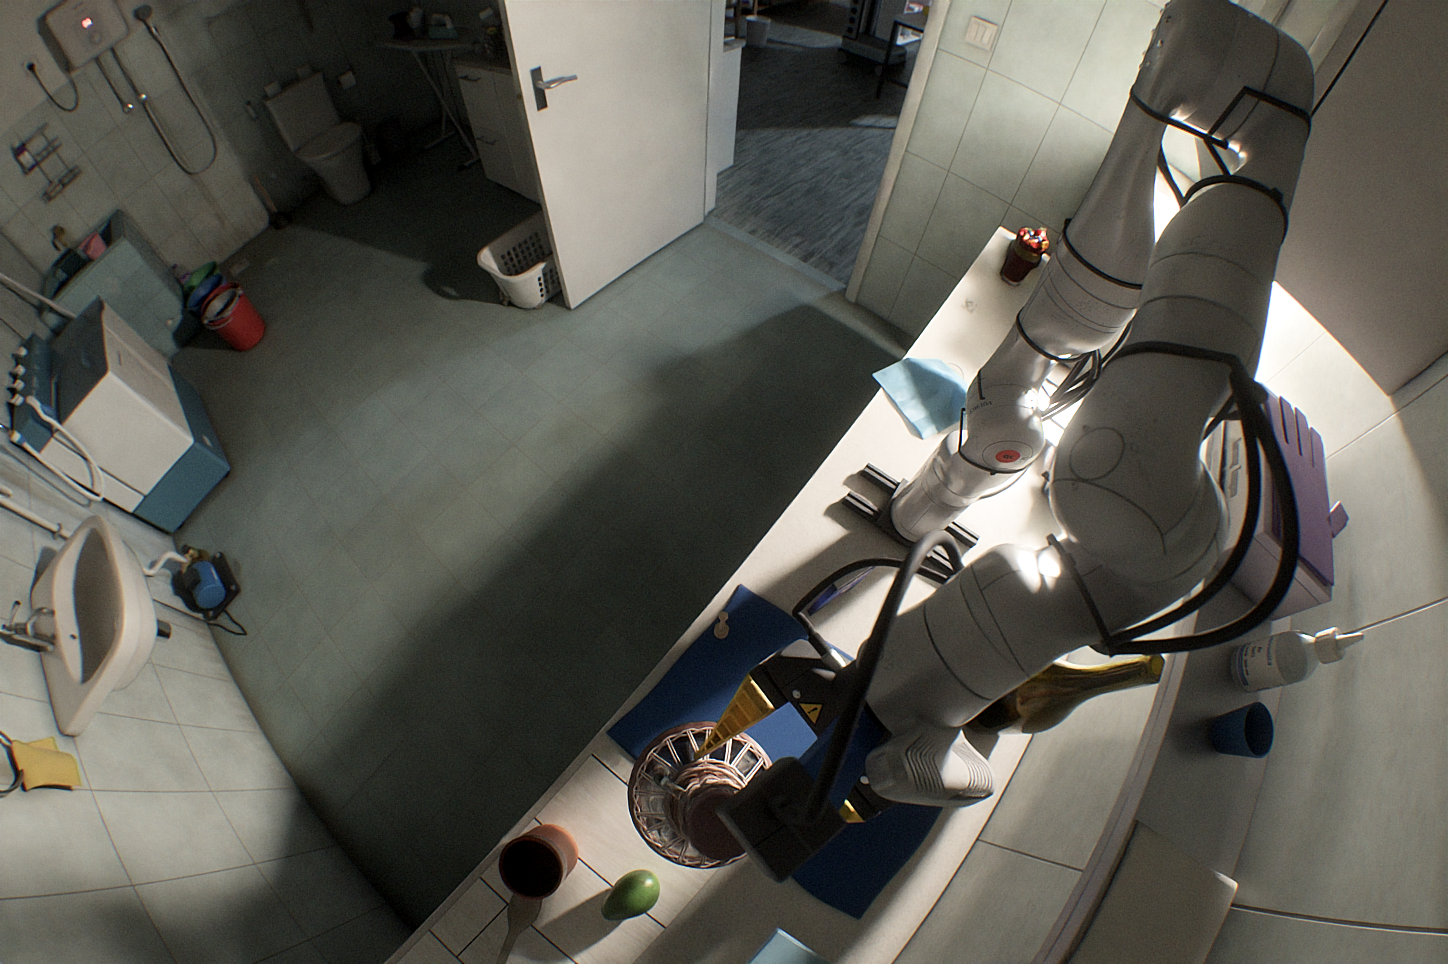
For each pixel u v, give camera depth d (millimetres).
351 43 2248
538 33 1167
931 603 253
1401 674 171
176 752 872
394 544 1669
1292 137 144
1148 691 483
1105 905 222
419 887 1162
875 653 170
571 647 1549
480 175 2752
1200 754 270
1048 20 939
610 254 2143
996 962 378
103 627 780
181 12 1276
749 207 2600
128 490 1305
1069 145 1177
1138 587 193
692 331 2153
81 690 596
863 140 3089
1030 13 955
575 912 544
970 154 1425
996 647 214
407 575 1621
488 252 2056
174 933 473
